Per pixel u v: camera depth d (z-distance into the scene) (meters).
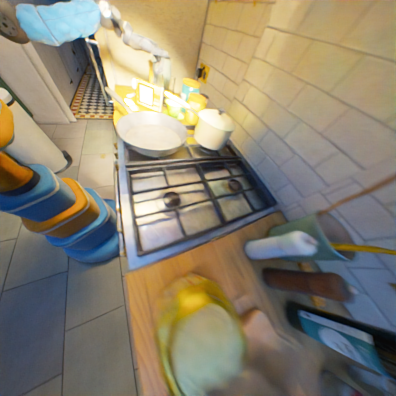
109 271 0.872
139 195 0.348
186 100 0.622
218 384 0.058
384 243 0.236
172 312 0.140
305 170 0.356
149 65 0.532
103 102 2.088
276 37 0.337
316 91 0.290
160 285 0.237
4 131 0.218
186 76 0.801
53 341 0.611
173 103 0.540
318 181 0.330
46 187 0.388
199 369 0.104
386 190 0.223
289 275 0.239
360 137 0.242
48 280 0.741
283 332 0.056
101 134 1.625
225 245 0.322
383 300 0.247
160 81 0.629
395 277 0.229
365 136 0.235
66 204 0.482
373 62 0.204
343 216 0.293
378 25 0.188
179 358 0.105
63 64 1.738
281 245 0.225
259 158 0.502
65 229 0.524
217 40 0.552
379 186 0.176
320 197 0.333
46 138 0.977
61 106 1.413
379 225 0.239
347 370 0.232
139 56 0.631
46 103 1.300
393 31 0.178
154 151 0.353
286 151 0.396
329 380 0.203
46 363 0.563
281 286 0.249
